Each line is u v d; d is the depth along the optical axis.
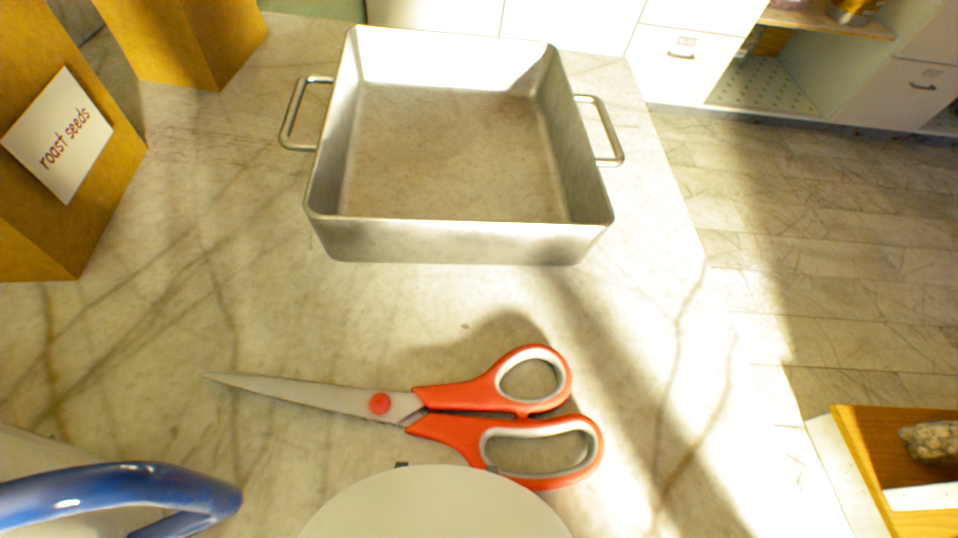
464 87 0.383
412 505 0.086
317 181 0.239
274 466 0.192
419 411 0.208
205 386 0.209
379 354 0.230
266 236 0.267
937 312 1.394
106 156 0.257
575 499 0.199
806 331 1.283
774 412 1.113
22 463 0.113
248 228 0.269
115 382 0.205
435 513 0.083
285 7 0.812
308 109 0.348
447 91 0.381
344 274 0.257
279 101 0.349
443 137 0.342
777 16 1.560
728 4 1.458
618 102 0.411
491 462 0.204
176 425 0.197
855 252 1.520
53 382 0.202
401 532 0.077
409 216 0.287
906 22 1.561
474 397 0.210
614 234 0.305
